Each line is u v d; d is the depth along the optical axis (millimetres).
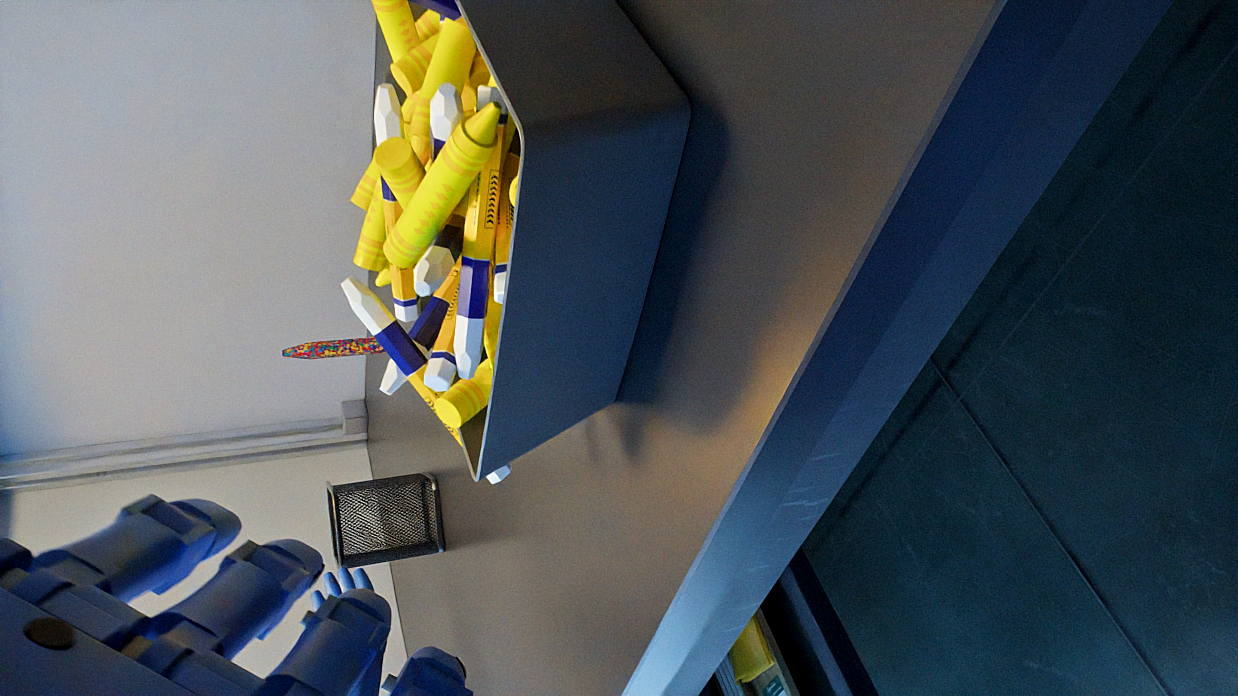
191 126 983
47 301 1087
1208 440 986
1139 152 1029
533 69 308
